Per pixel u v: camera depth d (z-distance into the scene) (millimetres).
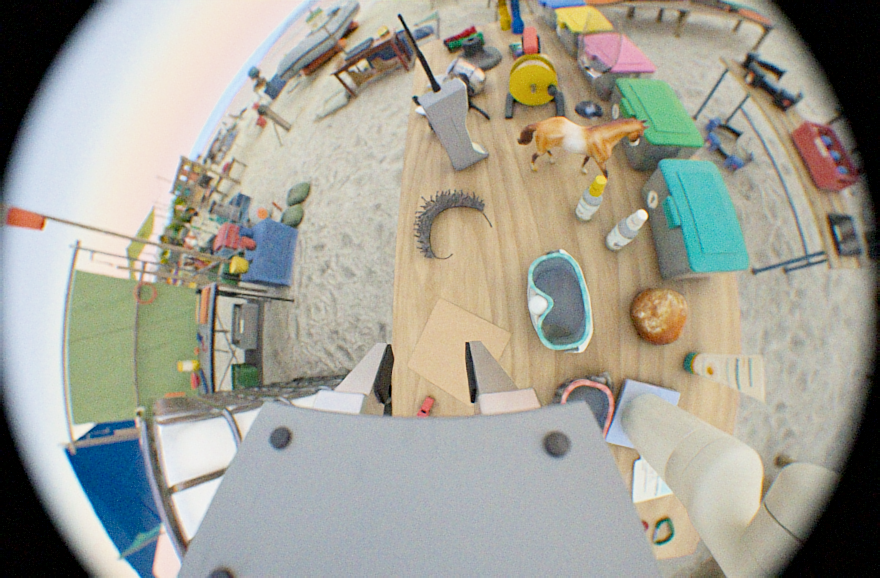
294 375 1692
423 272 457
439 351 417
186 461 253
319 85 2826
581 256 337
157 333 1023
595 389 296
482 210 423
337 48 2879
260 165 3122
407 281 469
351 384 79
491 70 469
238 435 379
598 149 250
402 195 512
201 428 340
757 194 469
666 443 140
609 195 323
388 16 2629
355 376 83
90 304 521
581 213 318
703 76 565
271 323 1958
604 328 306
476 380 82
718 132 576
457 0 1826
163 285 1097
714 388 194
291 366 1724
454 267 431
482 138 447
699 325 227
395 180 1505
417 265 465
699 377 213
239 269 1509
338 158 1891
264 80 3729
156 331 1017
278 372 1814
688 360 221
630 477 231
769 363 390
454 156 407
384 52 1742
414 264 468
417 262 466
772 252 426
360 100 2001
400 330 459
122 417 611
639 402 234
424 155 506
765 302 444
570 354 324
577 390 308
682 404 219
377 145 1674
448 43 514
